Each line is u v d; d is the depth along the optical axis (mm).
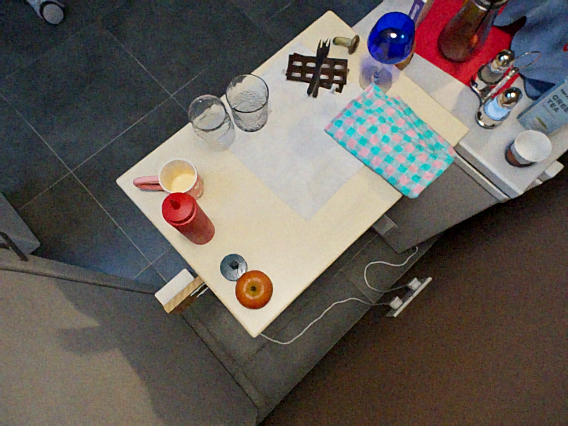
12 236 1491
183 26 1980
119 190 1742
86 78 1896
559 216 760
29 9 1992
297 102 802
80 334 710
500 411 421
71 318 729
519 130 873
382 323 1188
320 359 1545
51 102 1860
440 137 766
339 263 1653
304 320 1589
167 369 951
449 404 505
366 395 779
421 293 1108
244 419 1195
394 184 737
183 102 1863
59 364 585
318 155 770
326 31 850
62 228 1695
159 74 1904
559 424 360
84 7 2005
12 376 493
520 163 824
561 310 489
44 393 513
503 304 622
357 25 950
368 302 1609
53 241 1679
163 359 982
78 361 634
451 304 821
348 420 746
